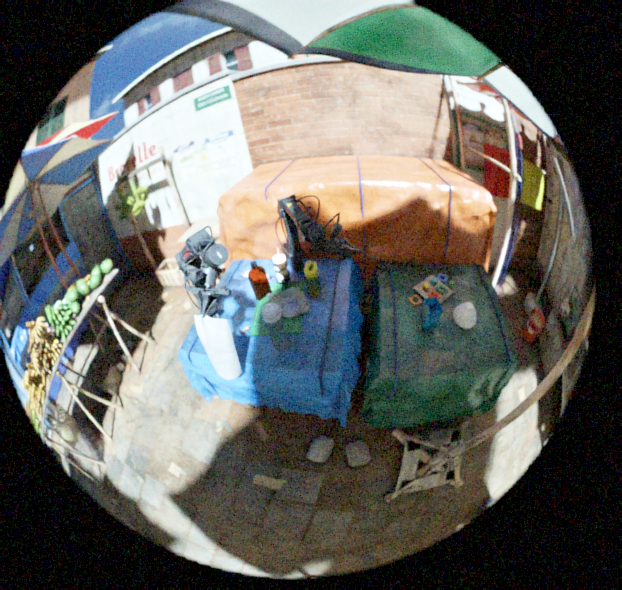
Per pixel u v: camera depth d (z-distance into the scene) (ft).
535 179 3.531
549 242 4.358
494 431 1.302
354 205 4.348
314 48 1.498
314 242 3.018
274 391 3.353
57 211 8.227
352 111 5.318
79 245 7.805
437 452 3.082
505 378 2.230
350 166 5.056
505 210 5.461
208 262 2.257
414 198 3.877
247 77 4.994
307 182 4.449
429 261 4.613
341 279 4.239
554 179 2.642
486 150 4.151
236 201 4.767
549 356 2.756
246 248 5.422
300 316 3.734
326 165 5.380
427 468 2.839
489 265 7.064
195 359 3.485
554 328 2.809
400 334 3.256
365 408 3.065
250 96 5.475
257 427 4.741
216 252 2.221
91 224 8.611
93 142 4.292
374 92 4.711
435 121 4.693
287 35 0.717
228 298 4.374
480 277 3.678
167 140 6.746
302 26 0.630
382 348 3.151
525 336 4.215
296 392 3.240
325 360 3.058
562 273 3.359
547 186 3.353
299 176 4.891
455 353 2.721
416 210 4.044
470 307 2.962
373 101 4.927
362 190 4.124
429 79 3.720
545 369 2.783
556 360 2.246
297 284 4.329
